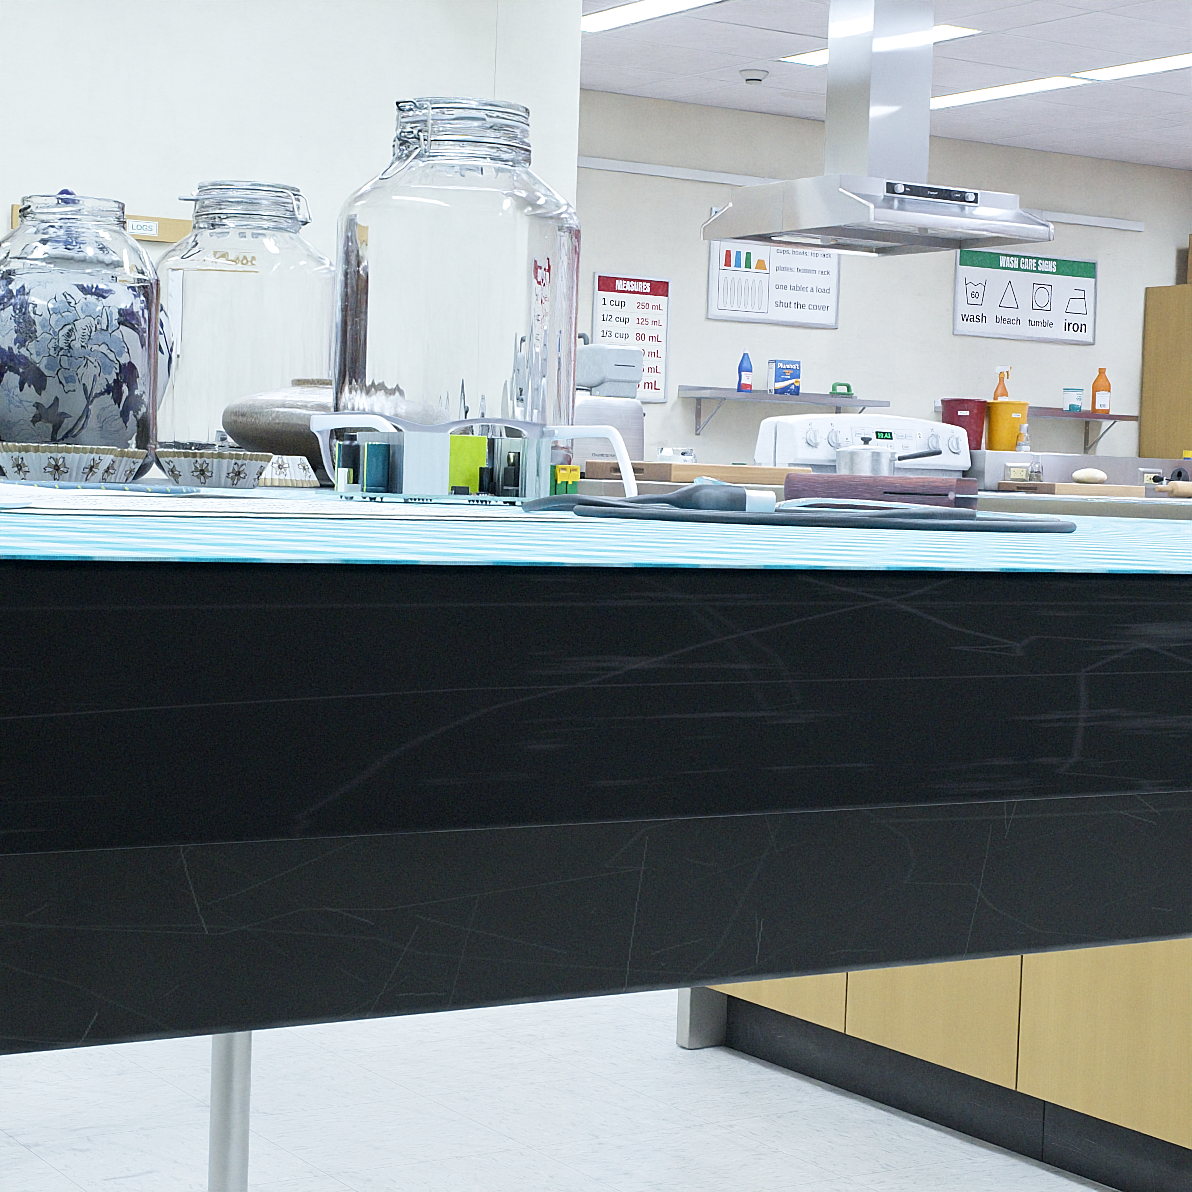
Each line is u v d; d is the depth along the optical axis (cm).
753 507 88.1
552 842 43.4
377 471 101.0
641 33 1008.2
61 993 38.7
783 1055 387.7
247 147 625.9
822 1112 360.9
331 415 130.2
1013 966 335.0
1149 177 1353.4
